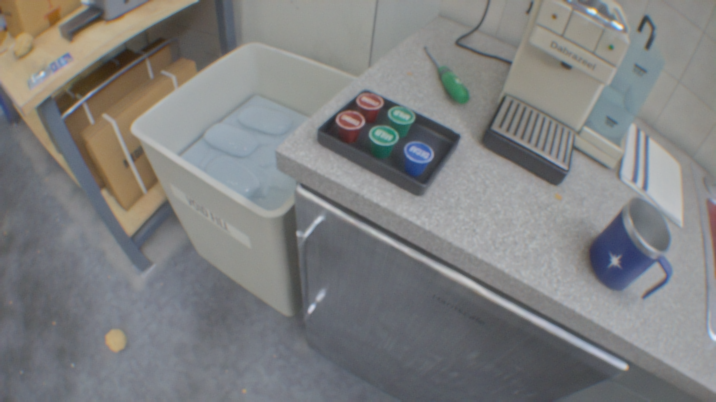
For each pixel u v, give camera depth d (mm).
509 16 720
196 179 837
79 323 1151
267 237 834
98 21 797
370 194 465
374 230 514
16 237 1318
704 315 380
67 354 1065
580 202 491
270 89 1242
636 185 518
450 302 526
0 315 1070
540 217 467
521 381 584
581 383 485
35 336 1069
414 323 636
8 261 1234
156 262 1358
